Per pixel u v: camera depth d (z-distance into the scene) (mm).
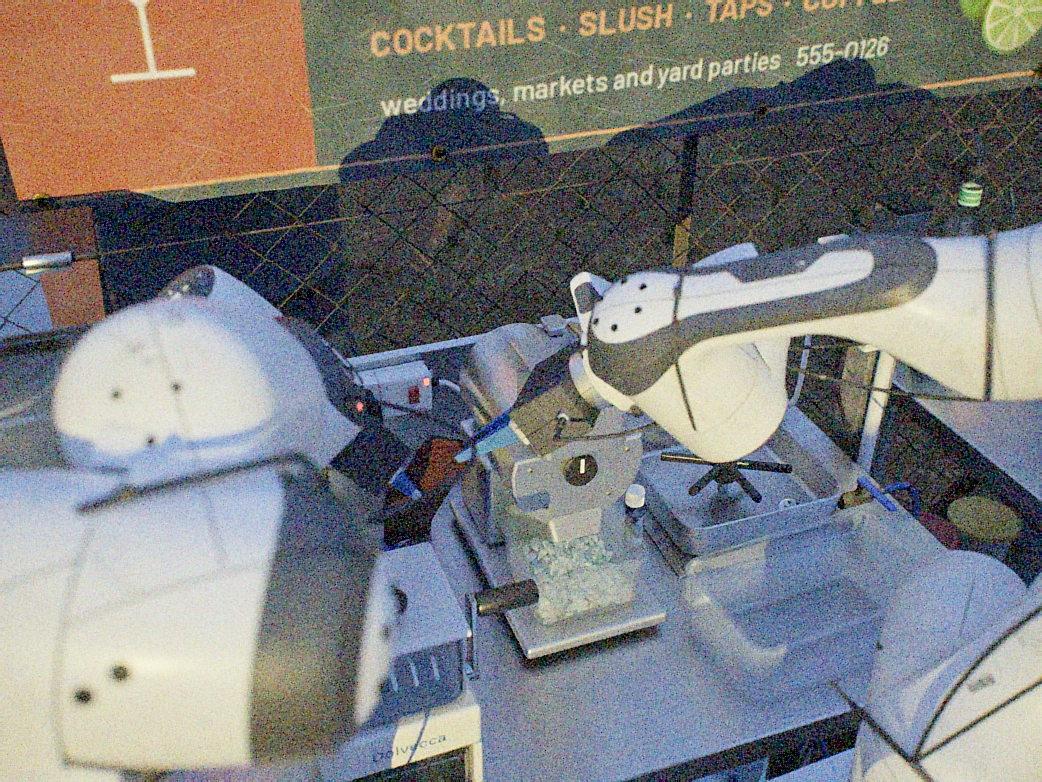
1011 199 1708
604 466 1279
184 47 1297
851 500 1507
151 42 1283
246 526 421
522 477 1243
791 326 756
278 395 497
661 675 1292
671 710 1250
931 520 2033
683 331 788
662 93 1550
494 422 1074
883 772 751
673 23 1501
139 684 394
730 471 1523
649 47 1507
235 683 399
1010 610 760
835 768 1181
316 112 1393
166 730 402
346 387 807
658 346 796
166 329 472
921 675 777
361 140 1435
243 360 480
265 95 1358
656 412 852
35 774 412
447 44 1410
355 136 1429
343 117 1407
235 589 403
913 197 1505
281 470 464
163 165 1358
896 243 732
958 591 848
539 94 1483
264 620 399
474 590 1407
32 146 1301
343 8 1336
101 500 414
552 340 1233
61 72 1269
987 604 837
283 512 433
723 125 1618
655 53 1515
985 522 2030
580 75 1490
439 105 1450
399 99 1425
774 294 759
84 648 391
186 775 1177
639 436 1275
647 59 1515
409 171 1482
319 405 574
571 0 1433
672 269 831
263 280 2616
